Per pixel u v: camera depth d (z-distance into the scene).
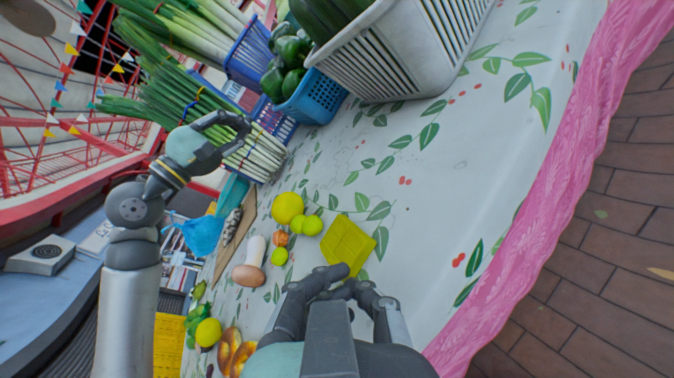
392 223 0.216
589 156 0.401
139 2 0.448
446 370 0.422
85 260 3.171
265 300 0.357
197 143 0.272
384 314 0.116
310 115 0.478
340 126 0.440
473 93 0.202
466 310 0.269
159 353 0.893
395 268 0.189
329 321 0.055
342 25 0.242
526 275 0.414
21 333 1.833
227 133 0.527
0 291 2.007
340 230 0.257
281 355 0.064
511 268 0.310
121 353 0.164
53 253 2.530
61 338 1.892
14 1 1.860
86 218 4.001
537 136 0.150
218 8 0.553
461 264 0.156
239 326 0.394
